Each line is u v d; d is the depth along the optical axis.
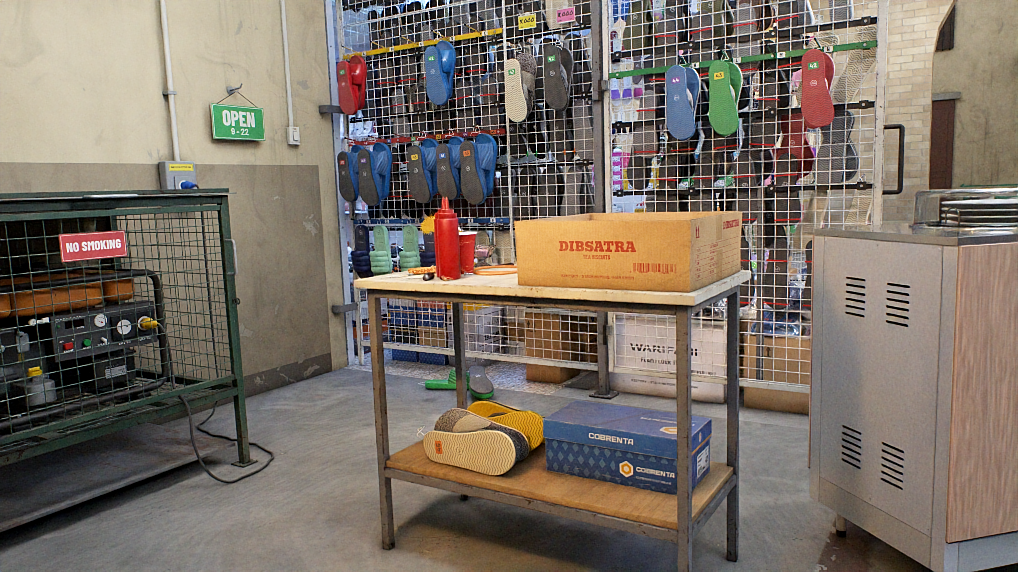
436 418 3.271
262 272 3.780
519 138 3.727
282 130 3.854
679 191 3.215
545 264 1.698
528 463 1.990
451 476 1.932
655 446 1.757
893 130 9.034
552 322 3.736
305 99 3.977
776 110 2.950
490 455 1.907
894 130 9.029
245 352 3.710
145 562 2.061
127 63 3.140
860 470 1.894
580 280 1.655
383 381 2.028
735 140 3.073
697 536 2.094
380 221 4.109
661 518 1.634
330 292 4.187
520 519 2.243
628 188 6.132
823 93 2.733
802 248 3.088
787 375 3.154
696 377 3.263
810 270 2.982
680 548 1.607
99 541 2.200
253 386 3.760
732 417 1.898
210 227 3.513
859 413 1.884
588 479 1.867
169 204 2.485
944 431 1.628
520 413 2.050
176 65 3.332
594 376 3.870
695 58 3.114
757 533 2.099
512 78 3.402
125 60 3.132
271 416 3.392
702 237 1.574
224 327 3.600
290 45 3.876
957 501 1.630
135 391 2.609
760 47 3.013
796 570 1.893
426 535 2.161
